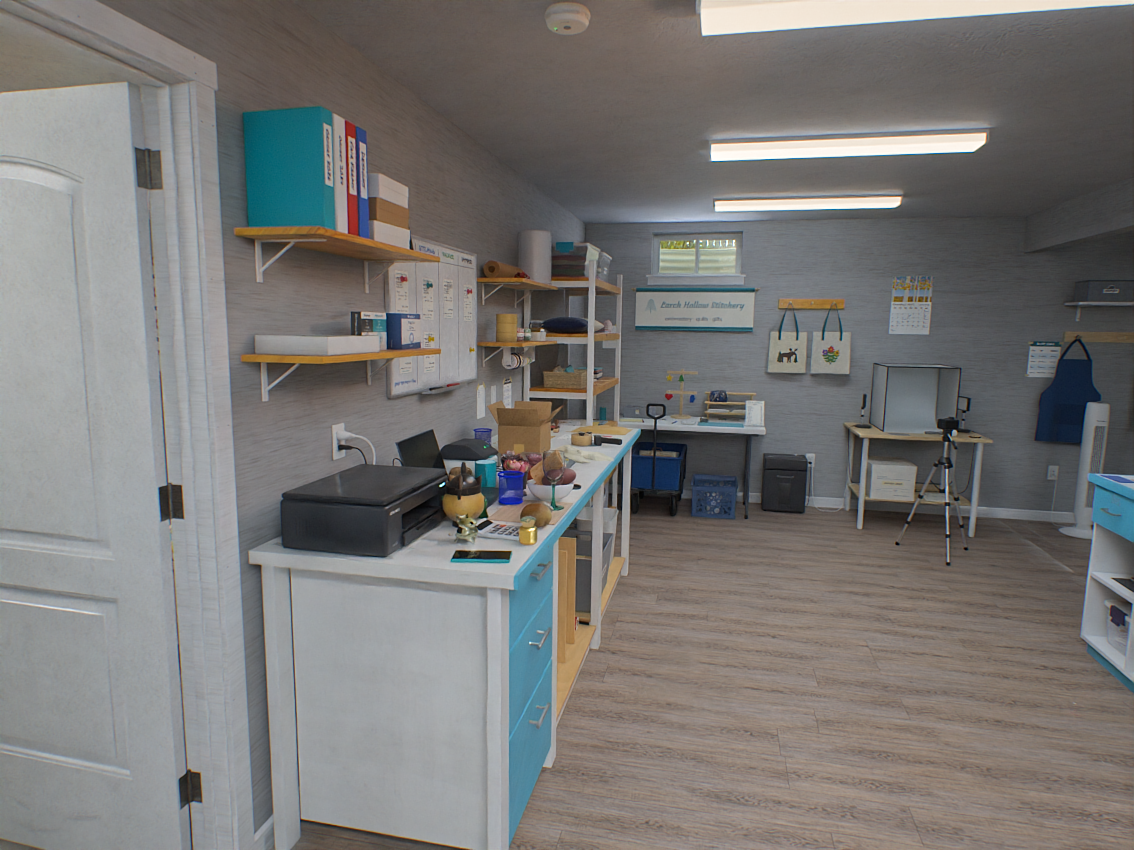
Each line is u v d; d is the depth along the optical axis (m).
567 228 5.452
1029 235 5.347
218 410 1.726
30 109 1.665
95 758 1.900
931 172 3.975
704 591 4.039
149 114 1.635
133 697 1.827
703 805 2.226
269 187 1.781
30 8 1.239
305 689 1.992
